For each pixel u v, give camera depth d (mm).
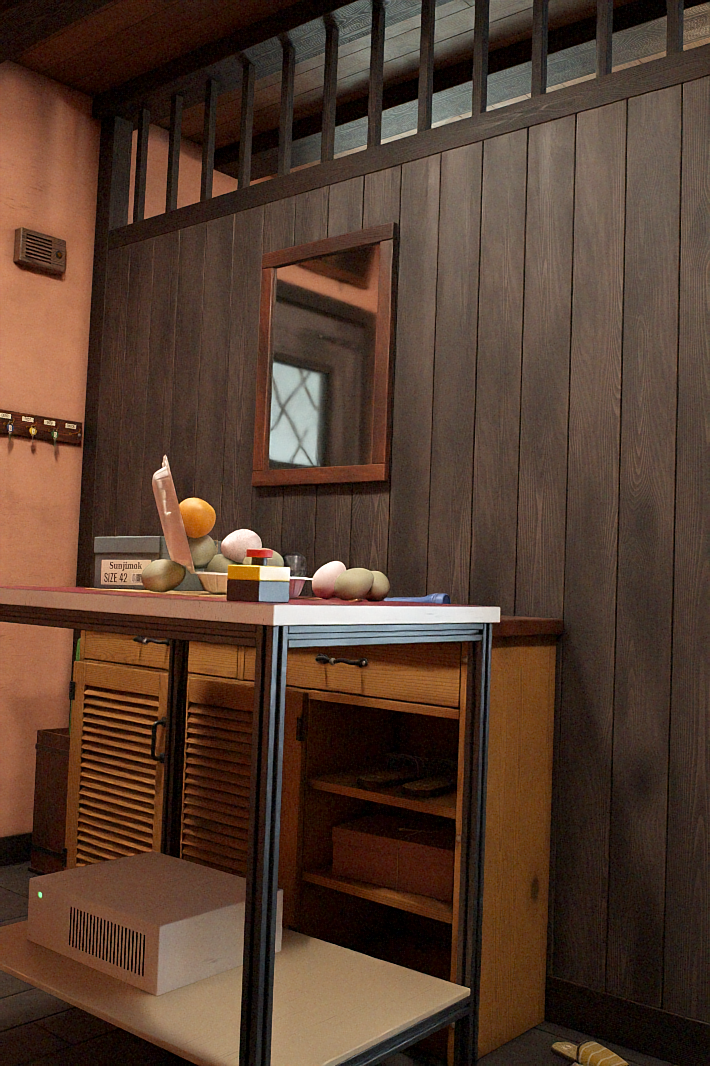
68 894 1926
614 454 2238
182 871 2097
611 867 2179
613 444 2241
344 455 2726
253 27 3033
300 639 1498
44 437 3390
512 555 2388
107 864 2124
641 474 2194
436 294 2584
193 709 2534
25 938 2005
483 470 2456
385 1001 1774
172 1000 1742
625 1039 2131
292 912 2273
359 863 2234
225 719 2468
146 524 3271
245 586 1542
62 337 3462
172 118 3361
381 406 2640
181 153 3856
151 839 2607
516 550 2386
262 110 3613
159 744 2602
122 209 3553
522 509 2379
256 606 1461
